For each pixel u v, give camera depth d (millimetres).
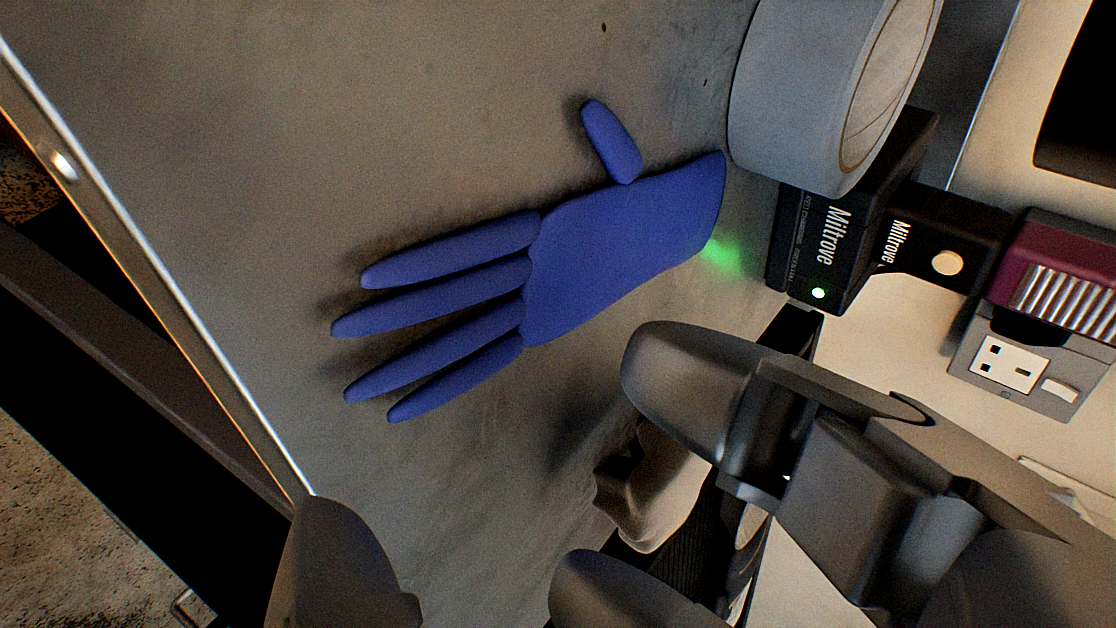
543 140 225
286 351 178
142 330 529
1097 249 389
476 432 266
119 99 126
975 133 525
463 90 189
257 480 443
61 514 1161
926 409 137
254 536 552
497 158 211
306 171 161
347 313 182
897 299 656
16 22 111
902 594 111
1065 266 386
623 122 258
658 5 245
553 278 245
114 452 610
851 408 128
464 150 198
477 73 190
